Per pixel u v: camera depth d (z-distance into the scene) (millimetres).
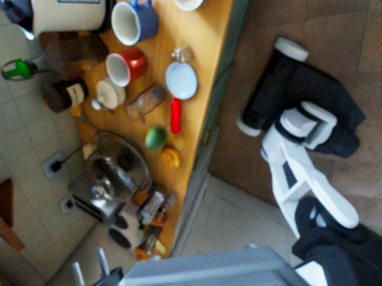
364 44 976
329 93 1015
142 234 1138
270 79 1083
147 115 653
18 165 663
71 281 1079
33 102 639
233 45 968
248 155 1638
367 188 1357
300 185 588
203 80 506
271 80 1083
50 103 628
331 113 1060
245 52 1238
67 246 1107
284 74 989
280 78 1040
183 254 1322
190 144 641
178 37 474
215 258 107
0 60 509
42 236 889
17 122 611
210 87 509
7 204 581
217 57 461
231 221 1607
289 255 1476
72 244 1150
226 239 1481
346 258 370
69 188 793
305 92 1061
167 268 102
